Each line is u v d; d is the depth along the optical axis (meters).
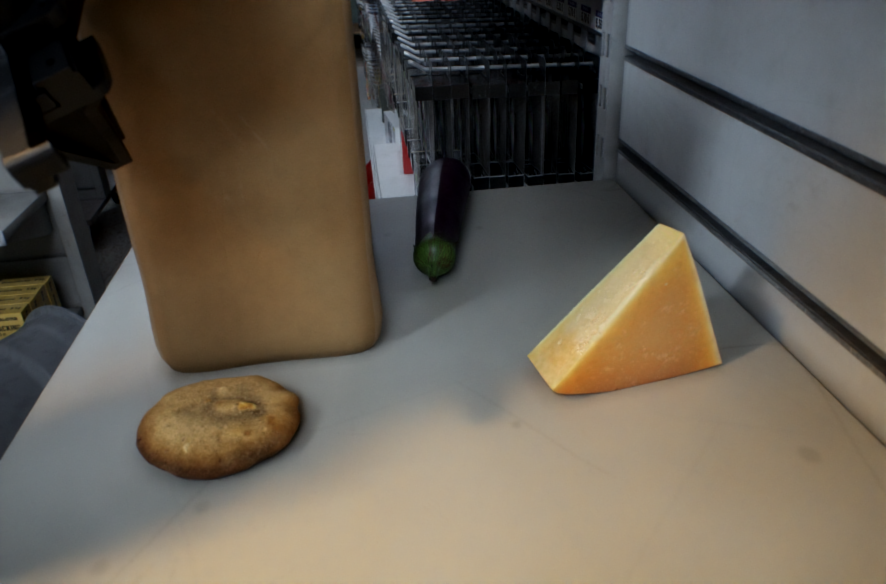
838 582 0.307
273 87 0.398
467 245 0.628
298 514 0.357
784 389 0.426
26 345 1.138
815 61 0.414
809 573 0.312
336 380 0.457
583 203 0.701
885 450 0.377
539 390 0.437
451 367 0.464
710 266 0.567
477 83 0.762
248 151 0.413
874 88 0.369
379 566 0.326
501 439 0.399
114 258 2.804
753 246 0.500
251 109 0.403
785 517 0.340
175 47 0.382
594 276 0.565
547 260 0.594
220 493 0.372
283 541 0.342
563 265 0.585
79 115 0.326
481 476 0.374
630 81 0.696
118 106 0.389
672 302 0.415
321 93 0.401
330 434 0.410
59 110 0.285
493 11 1.190
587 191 0.729
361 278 0.458
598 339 0.412
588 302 0.429
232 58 0.389
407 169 1.495
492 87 0.761
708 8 0.532
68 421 0.433
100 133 0.341
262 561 0.332
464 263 0.597
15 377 1.093
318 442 0.404
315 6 0.380
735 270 0.528
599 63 0.763
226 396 0.424
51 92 0.277
